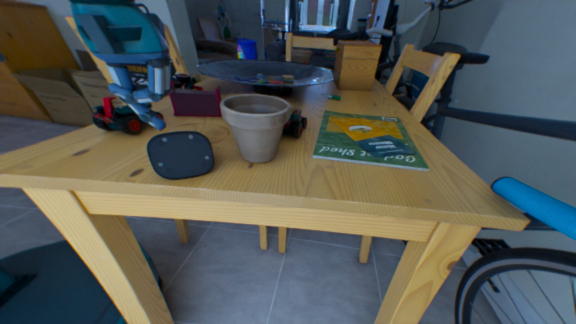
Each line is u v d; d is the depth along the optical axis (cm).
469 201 34.6
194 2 433.3
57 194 39.0
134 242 52.5
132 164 38.1
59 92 201.0
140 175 35.7
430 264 42.0
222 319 87.7
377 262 111.1
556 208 28.2
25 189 38.8
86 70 233.9
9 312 68.4
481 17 181.1
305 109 69.0
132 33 26.9
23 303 69.9
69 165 37.0
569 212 27.4
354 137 51.2
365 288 99.9
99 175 35.2
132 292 54.6
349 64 87.7
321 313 90.6
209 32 423.2
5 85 203.5
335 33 164.8
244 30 551.4
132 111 46.0
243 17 538.7
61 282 74.1
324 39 141.2
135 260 53.6
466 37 194.3
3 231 120.5
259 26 543.4
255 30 548.8
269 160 41.2
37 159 37.9
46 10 215.2
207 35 414.7
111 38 26.2
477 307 98.3
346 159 42.6
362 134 52.8
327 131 53.7
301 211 38.3
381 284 102.0
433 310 95.3
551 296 81.0
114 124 45.6
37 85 199.1
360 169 40.7
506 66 111.7
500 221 32.5
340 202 33.0
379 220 38.0
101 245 45.8
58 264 78.8
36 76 207.2
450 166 43.2
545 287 82.7
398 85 125.6
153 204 39.9
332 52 419.5
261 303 92.5
